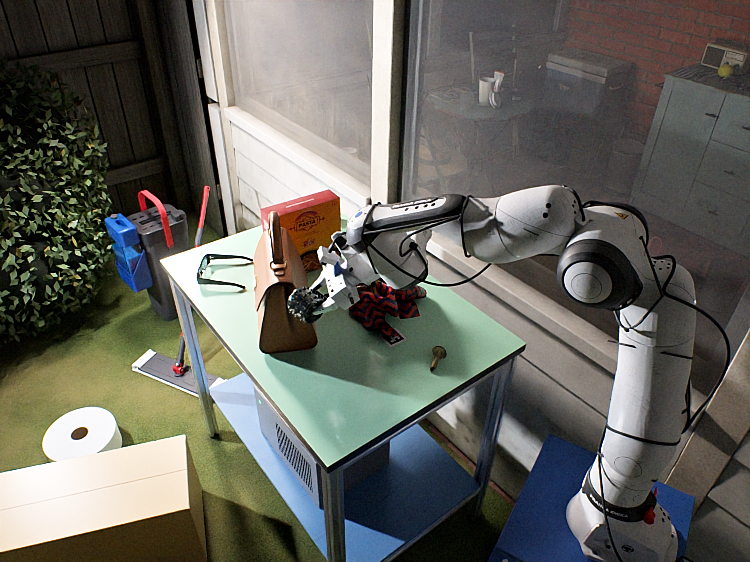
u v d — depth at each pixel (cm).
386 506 168.3
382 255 103.5
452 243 173.8
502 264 162.5
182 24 260.0
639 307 83.9
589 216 87.5
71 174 254.8
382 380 130.6
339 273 119.8
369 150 194.5
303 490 172.0
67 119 268.9
